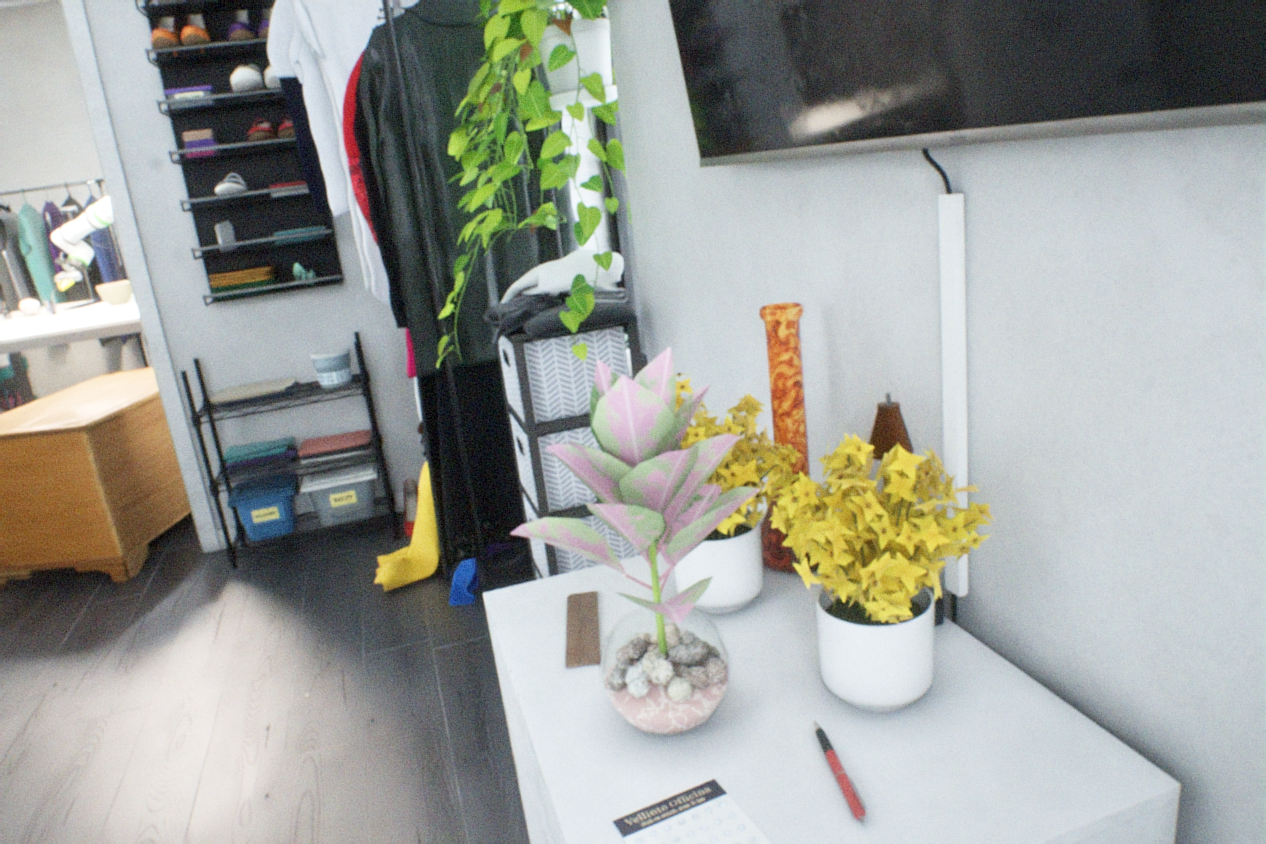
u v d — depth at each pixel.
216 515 3.349
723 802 0.736
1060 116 0.639
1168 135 0.621
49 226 6.038
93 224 4.769
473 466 2.449
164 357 3.148
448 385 2.338
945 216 0.867
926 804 0.708
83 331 3.990
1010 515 0.879
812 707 0.853
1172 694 0.715
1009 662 0.924
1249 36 0.485
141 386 3.587
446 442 2.392
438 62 2.155
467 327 2.329
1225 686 0.662
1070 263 0.738
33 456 3.058
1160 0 0.531
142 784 1.992
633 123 1.777
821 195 1.117
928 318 0.949
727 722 0.846
